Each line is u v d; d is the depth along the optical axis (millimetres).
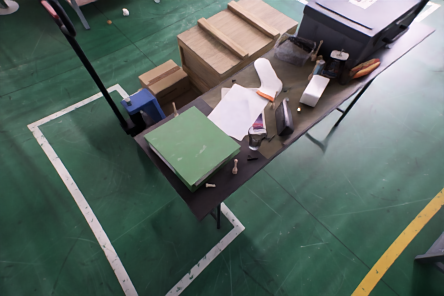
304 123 1134
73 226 1661
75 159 1918
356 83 1253
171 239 1600
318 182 1795
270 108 1184
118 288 1478
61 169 1876
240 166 1022
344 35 1221
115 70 2425
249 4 2032
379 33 1178
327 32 1273
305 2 2946
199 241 1590
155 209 1702
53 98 2234
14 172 1871
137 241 1600
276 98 1217
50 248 1601
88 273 1522
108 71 2417
